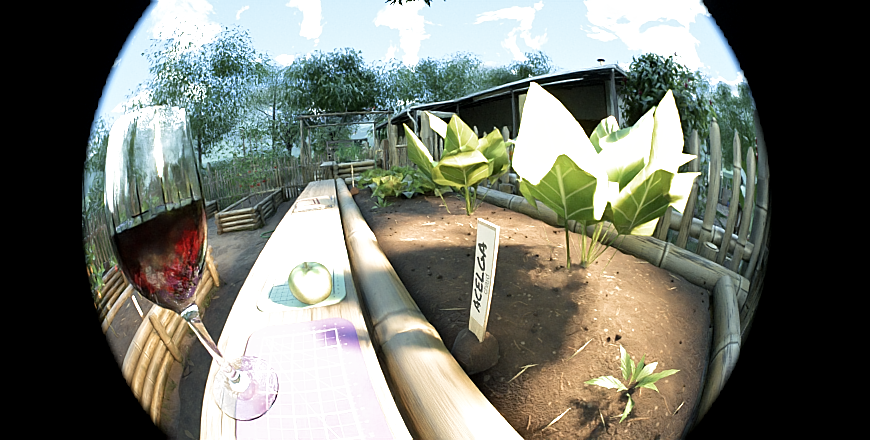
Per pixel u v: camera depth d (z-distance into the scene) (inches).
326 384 5.13
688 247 49.44
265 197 136.93
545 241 19.66
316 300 8.90
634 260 13.01
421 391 5.55
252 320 7.40
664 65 70.88
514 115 248.84
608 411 3.50
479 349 7.40
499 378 7.06
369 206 34.81
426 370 6.32
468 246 19.43
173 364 12.80
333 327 7.93
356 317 8.82
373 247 16.58
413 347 7.41
